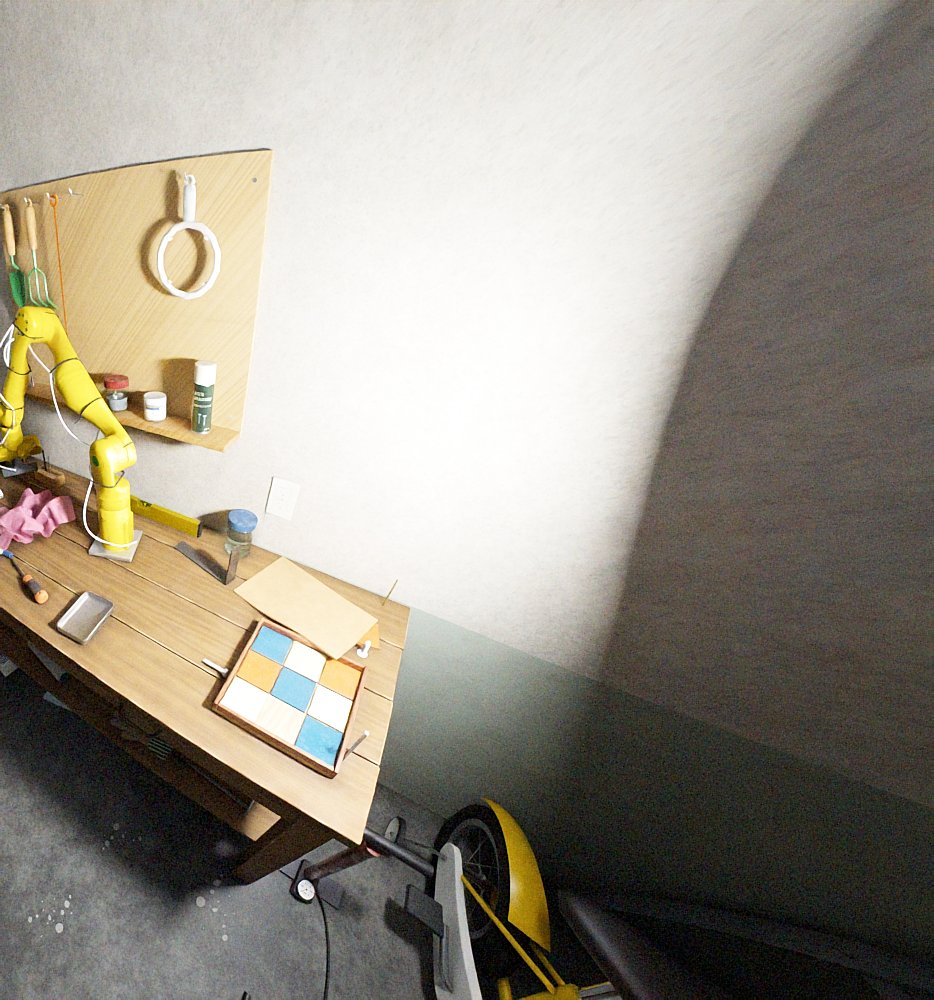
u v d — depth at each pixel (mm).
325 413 812
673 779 694
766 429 444
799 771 598
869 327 397
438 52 443
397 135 503
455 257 538
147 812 1284
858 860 630
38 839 1216
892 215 374
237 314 809
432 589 840
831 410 424
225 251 754
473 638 824
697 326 431
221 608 930
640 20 380
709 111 381
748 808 659
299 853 719
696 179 395
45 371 1280
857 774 572
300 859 1123
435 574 820
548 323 503
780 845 667
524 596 708
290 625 846
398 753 1158
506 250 494
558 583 654
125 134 746
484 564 737
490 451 640
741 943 802
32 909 1046
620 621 615
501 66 423
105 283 968
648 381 469
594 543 589
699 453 475
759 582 508
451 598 819
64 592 992
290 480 947
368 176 553
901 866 611
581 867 925
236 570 990
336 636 821
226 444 899
